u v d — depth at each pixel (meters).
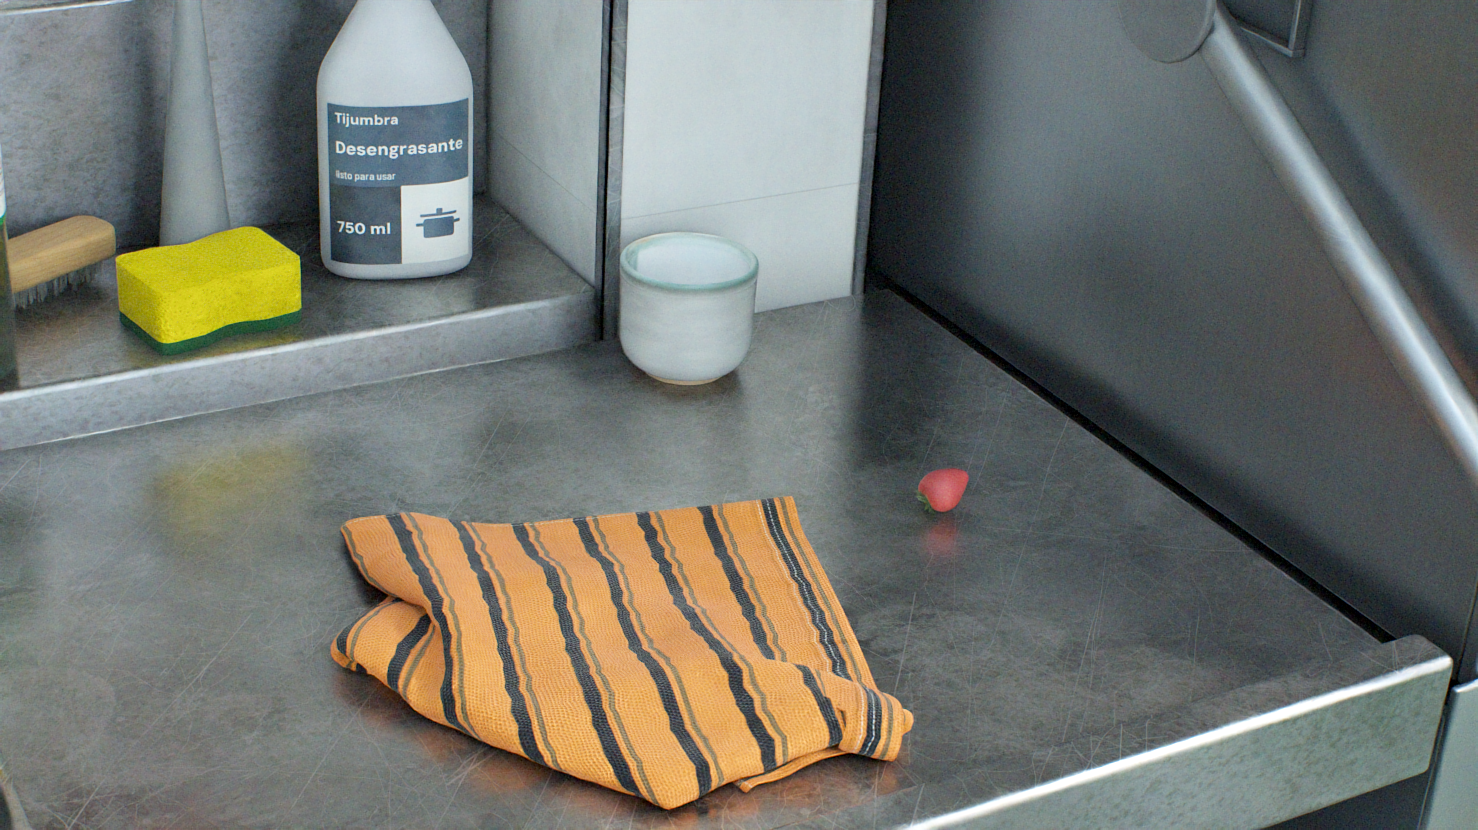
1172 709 1.090
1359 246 1.150
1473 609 1.167
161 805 1.016
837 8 1.451
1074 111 1.388
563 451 1.334
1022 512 1.299
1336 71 1.183
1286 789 1.119
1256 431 1.292
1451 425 1.107
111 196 1.455
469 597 1.130
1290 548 1.284
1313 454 1.253
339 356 1.380
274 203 1.513
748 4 1.418
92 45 1.407
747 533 1.255
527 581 1.156
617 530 1.251
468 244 1.461
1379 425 1.203
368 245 1.432
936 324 1.519
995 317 1.504
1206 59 1.218
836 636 1.168
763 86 1.449
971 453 1.359
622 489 1.297
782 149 1.477
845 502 1.298
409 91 1.393
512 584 1.153
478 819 1.021
